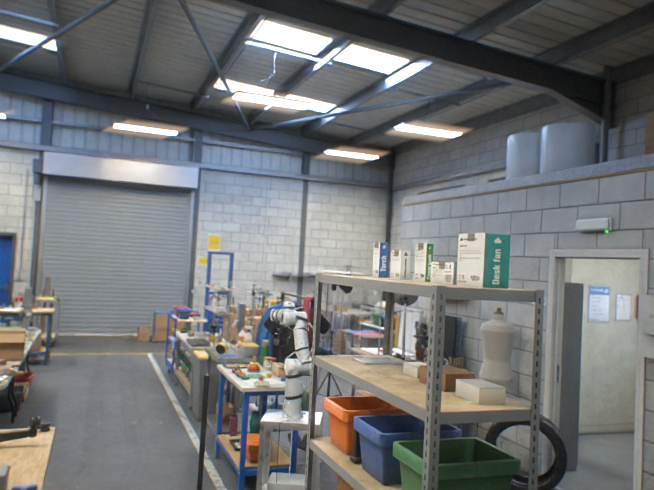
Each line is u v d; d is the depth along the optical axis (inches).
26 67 508.69
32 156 511.53
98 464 210.10
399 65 406.16
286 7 292.65
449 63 324.17
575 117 393.71
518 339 234.27
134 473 203.14
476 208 265.29
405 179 604.29
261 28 372.79
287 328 206.48
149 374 369.31
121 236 533.72
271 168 593.60
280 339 205.13
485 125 481.84
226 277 568.54
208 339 313.18
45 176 512.47
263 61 420.01
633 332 298.95
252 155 586.89
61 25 401.48
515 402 90.13
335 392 345.97
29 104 518.30
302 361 177.84
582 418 287.23
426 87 432.69
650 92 342.15
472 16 316.21
